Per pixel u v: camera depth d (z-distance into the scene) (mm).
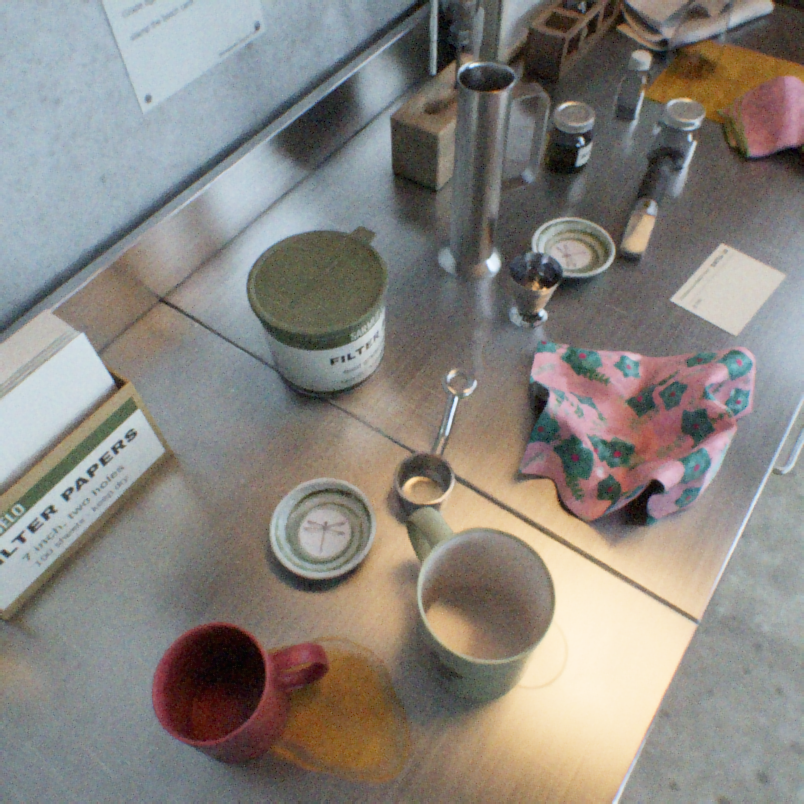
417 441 692
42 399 536
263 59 814
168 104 733
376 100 978
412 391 726
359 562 600
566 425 631
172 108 740
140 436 634
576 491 634
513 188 755
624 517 639
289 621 596
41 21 585
